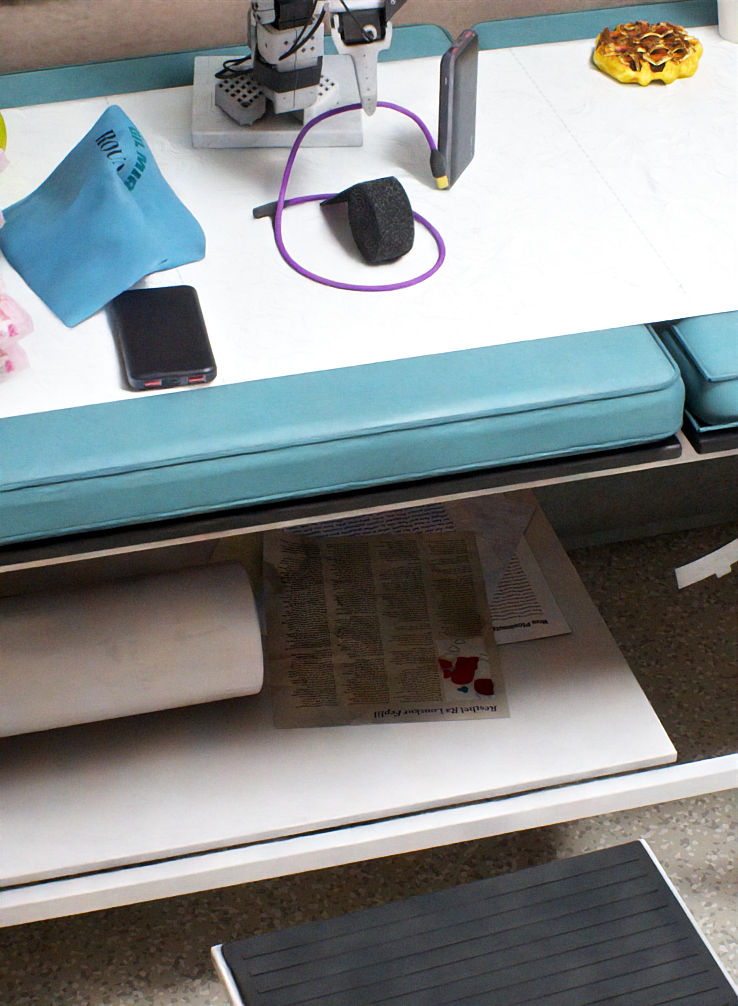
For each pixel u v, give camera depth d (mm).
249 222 2119
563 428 1928
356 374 1936
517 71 2349
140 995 2348
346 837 2204
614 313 2010
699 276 2057
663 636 2783
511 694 2340
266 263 2065
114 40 2398
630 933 2104
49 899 2139
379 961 2076
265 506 1907
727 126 2268
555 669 2370
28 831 2186
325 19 2448
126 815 2204
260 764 2260
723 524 2950
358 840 2201
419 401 1907
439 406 1904
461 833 2229
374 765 2260
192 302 1986
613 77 2338
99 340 1970
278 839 2520
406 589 2459
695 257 2081
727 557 2231
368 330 1985
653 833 2532
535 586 2469
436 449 1906
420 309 2011
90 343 1967
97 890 2148
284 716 2311
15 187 2164
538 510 2570
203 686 2264
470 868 2490
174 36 2414
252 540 2522
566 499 2875
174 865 2173
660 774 2273
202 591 2263
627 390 1929
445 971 2070
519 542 2525
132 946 2399
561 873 2163
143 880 2158
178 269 2057
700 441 1983
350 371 1939
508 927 2109
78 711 2243
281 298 2022
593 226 2120
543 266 2066
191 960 2386
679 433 2022
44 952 2391
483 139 2241
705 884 2474
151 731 2293
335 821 2208
